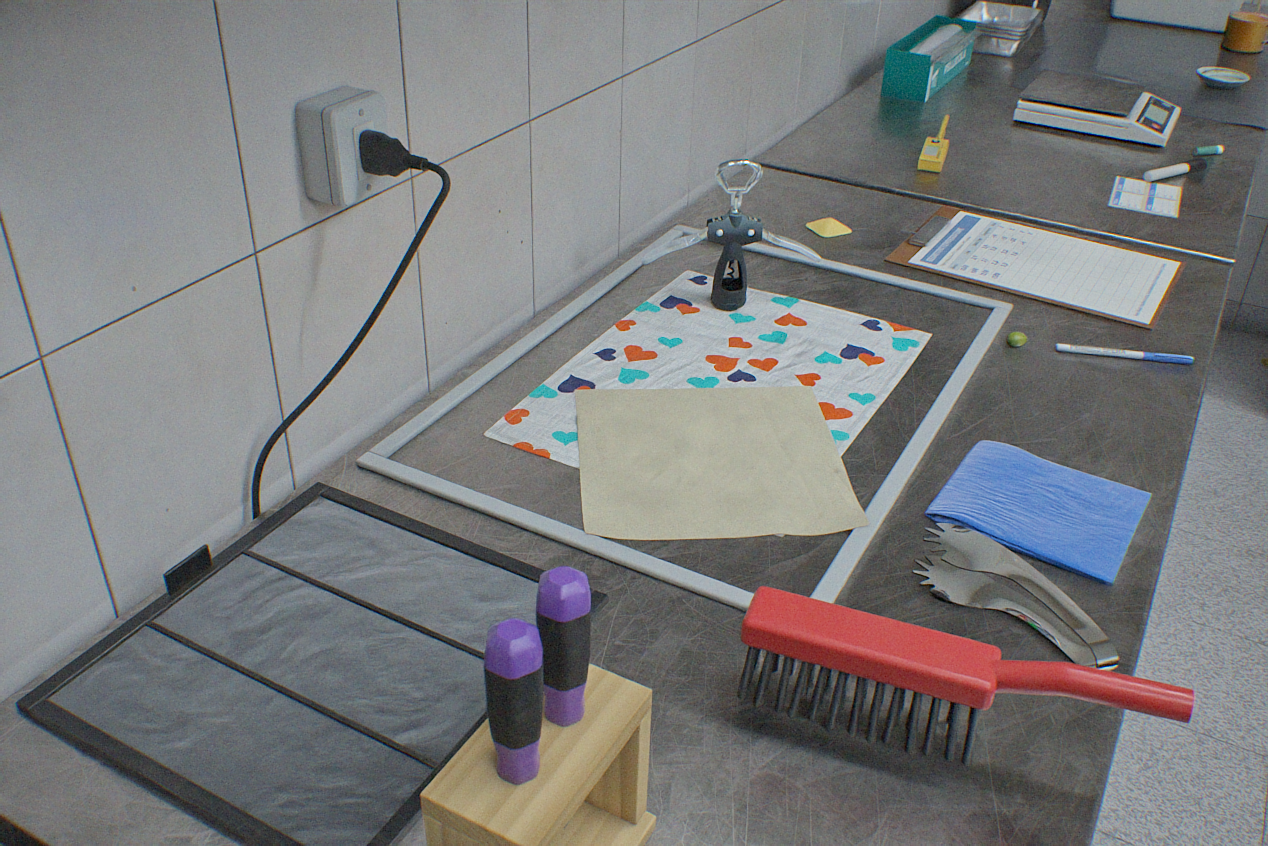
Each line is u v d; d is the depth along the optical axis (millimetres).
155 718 780
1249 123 1994
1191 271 1462
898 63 2030
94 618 881
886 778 760
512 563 925
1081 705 820
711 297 1335
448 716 790
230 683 810
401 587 902
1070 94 1944
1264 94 2155
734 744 782
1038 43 2436
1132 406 1174
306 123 914
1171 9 2584
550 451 1074
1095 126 1897
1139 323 1327
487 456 1066
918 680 741
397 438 1075
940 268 1438
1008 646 870
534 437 1094
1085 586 931
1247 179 1761
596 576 926
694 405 1148
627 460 1063
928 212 1605
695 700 815
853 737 789
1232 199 1685
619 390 1169
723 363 1224
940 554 962
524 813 584
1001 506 1011
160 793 733
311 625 862
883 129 1911
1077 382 1213
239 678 814
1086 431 1131
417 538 954
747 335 1279
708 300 1350
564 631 589
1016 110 1947
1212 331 1322
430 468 1047
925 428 1115
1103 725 804
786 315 1323
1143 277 1433
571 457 1067
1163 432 1133
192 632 852
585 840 699
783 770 764
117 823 713
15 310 743
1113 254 1491
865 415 1143
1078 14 2684
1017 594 918
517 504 1005
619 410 1137
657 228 1583
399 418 1117
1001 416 1150
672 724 795
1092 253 1491
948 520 993
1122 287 1406
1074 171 1766
